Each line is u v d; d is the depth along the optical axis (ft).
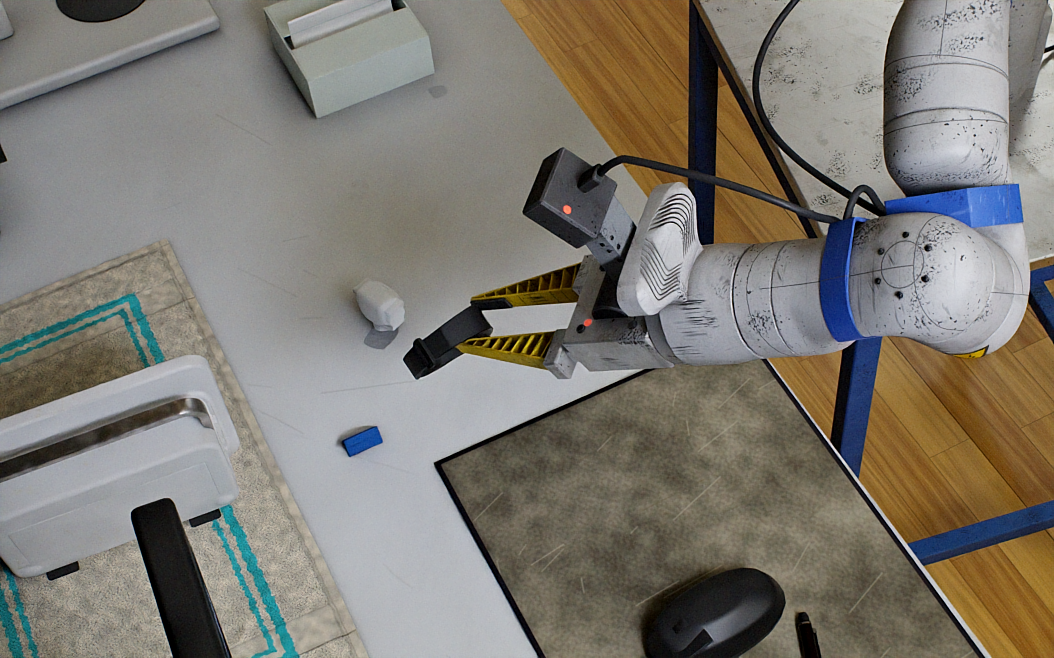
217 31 5.462
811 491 4.242
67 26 5.412
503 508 4.265
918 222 2.879
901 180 3.044
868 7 5.431
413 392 4.517
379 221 4.907
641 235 3.171
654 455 4.337
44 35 5.392
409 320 4.671
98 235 4.939
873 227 2.951
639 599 4.082
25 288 4.828
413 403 4.495
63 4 5.470
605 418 4.418
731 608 3.919
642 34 8.852
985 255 2.869
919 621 4.001
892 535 4.150
